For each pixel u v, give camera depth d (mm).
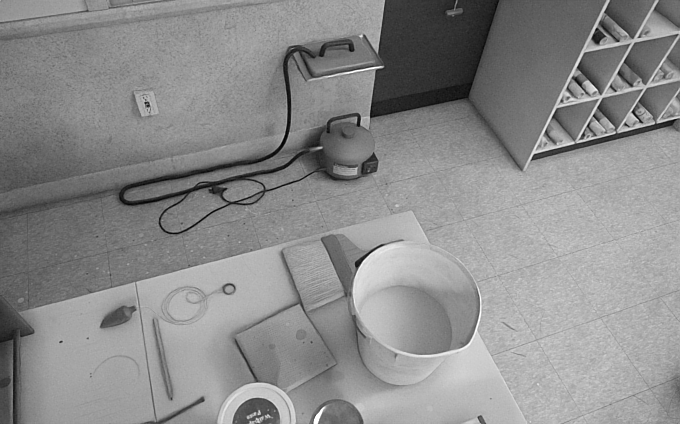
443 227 2394
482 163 2647
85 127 2129
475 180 2576
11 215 2301
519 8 2360
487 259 2303
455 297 998
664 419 1927
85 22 1787
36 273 2139
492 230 2399
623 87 2367
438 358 889
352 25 2191
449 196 2506
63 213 2323
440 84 2793
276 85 2296
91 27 1818
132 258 2206
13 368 974
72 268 2162
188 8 1872
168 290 1125
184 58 2042
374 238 1236
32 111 1995
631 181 2630
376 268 998
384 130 2749
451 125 2801
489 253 2323
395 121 2795
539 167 2653
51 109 2015
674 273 2314
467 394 1027
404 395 1019
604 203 2534
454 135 2756
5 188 2225
